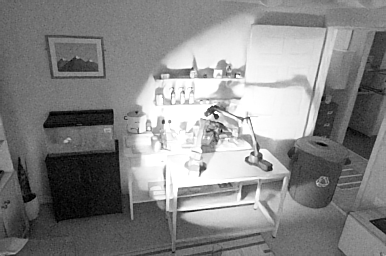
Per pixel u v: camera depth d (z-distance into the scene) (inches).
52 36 93.58
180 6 102.44
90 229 104.35
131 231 104.53
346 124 186.81
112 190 107.46
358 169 160.03
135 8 98.47
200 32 108.26
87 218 109.93
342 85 181.92
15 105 99.84
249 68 113.76
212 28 108.96
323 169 114.14
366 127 212.43
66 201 103.77
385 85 201.91
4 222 79.70
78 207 106.19
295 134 134.54
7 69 94.75
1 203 78.39
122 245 97.84
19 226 91.27
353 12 106.26
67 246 68.02
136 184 122.07
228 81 118.09
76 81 102.48
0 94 97.13
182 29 105.90
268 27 109.10
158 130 119.62
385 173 97.06
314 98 130.22
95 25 97.01
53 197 101.65
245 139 127.18
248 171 92.67
